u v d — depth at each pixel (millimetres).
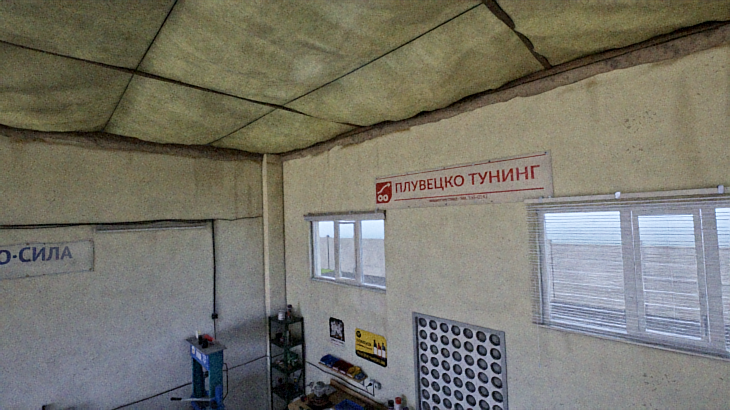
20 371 3071
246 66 1969
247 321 4764
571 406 2328
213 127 3256
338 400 3850
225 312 4543
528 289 2554
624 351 2115
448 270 3066
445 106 2912
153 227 3976
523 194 2584
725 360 1755
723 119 1800
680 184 1930
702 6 1602
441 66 2132
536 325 2469
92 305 3506
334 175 4282
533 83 2514
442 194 3115
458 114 3001
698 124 1874
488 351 2810
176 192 4187
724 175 1797
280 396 4600
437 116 3144
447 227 3078
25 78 2011
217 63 1926
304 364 4743
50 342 3242
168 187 4123
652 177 2025
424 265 3260
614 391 2148
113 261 3667
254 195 4969
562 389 2372
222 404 3680
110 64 2097
